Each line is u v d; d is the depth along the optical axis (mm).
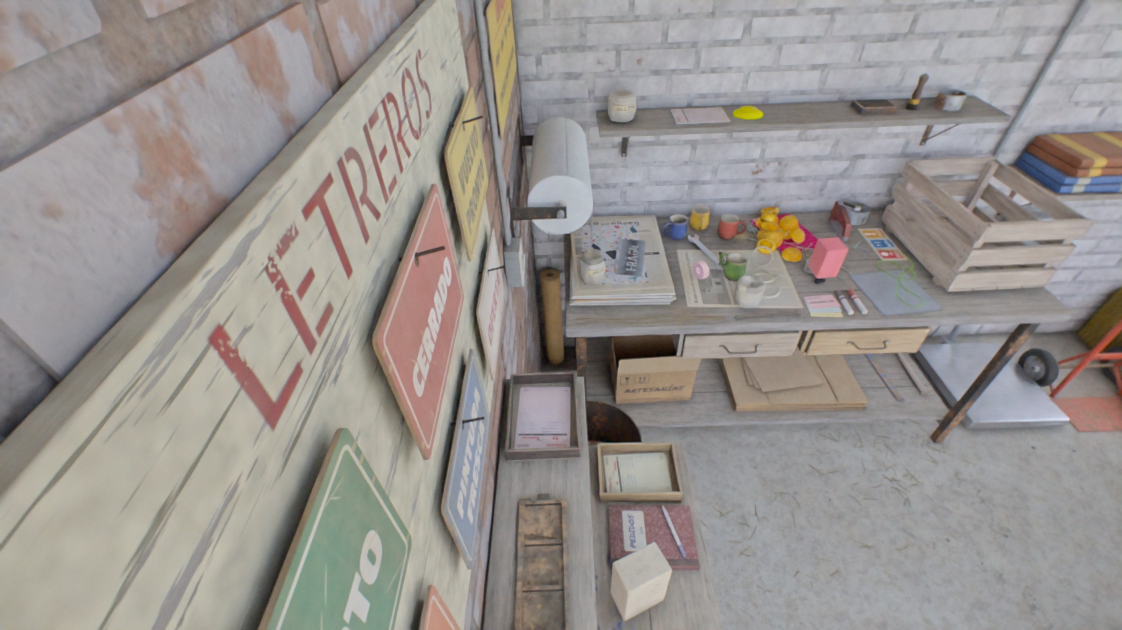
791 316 1807
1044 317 1776
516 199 1716
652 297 1857
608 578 1246
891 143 2118
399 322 402
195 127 233
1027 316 1773
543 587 904
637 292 1863
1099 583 1906
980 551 2007
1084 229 1680
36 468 142
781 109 1947
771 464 2326
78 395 160
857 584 1934
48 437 148
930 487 2215
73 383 164
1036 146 2070
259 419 244
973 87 1968
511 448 1131
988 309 1797
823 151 2139
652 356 2590
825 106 1953
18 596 137
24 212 158
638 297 1859
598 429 2183
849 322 1786
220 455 216
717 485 2258
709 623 1165
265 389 249
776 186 2248
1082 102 2012
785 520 2129
